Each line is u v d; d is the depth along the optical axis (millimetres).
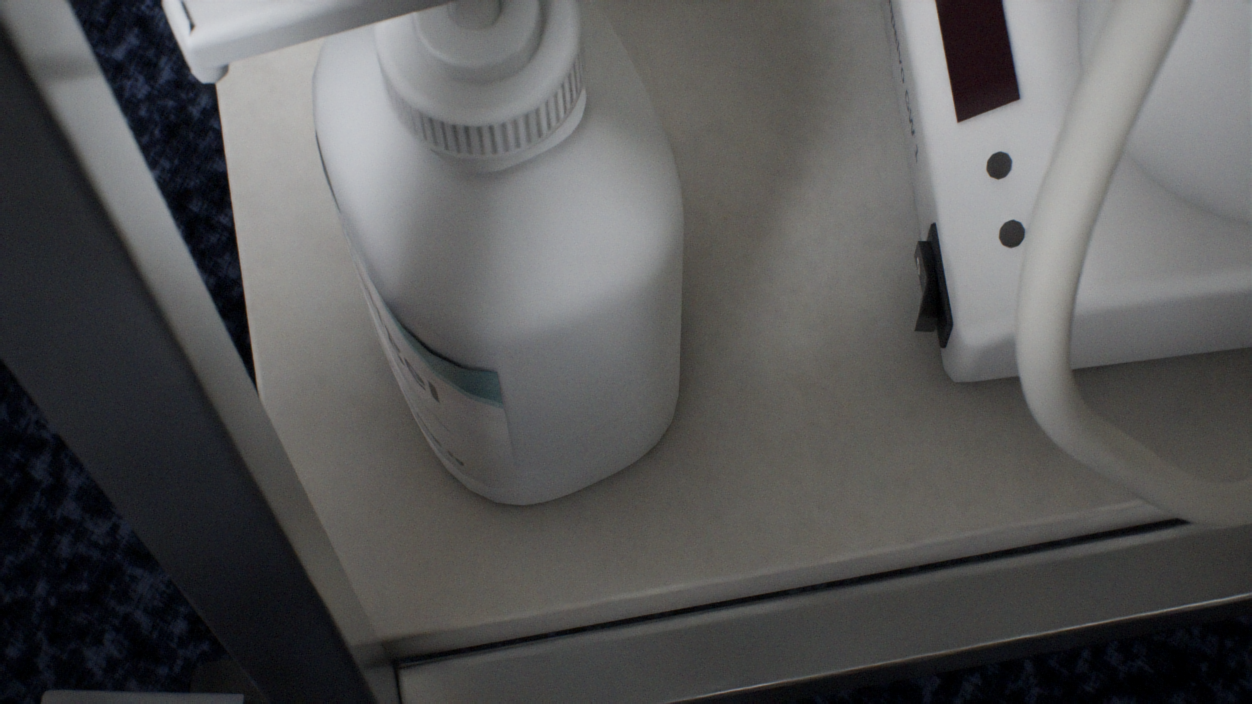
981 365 530
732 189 563
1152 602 555
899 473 543
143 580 696
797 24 576
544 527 540
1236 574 557
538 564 538
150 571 696
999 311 515
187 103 739
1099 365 541
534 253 426
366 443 546
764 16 576
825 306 555
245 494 343
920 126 538
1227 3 441
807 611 555
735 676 550
